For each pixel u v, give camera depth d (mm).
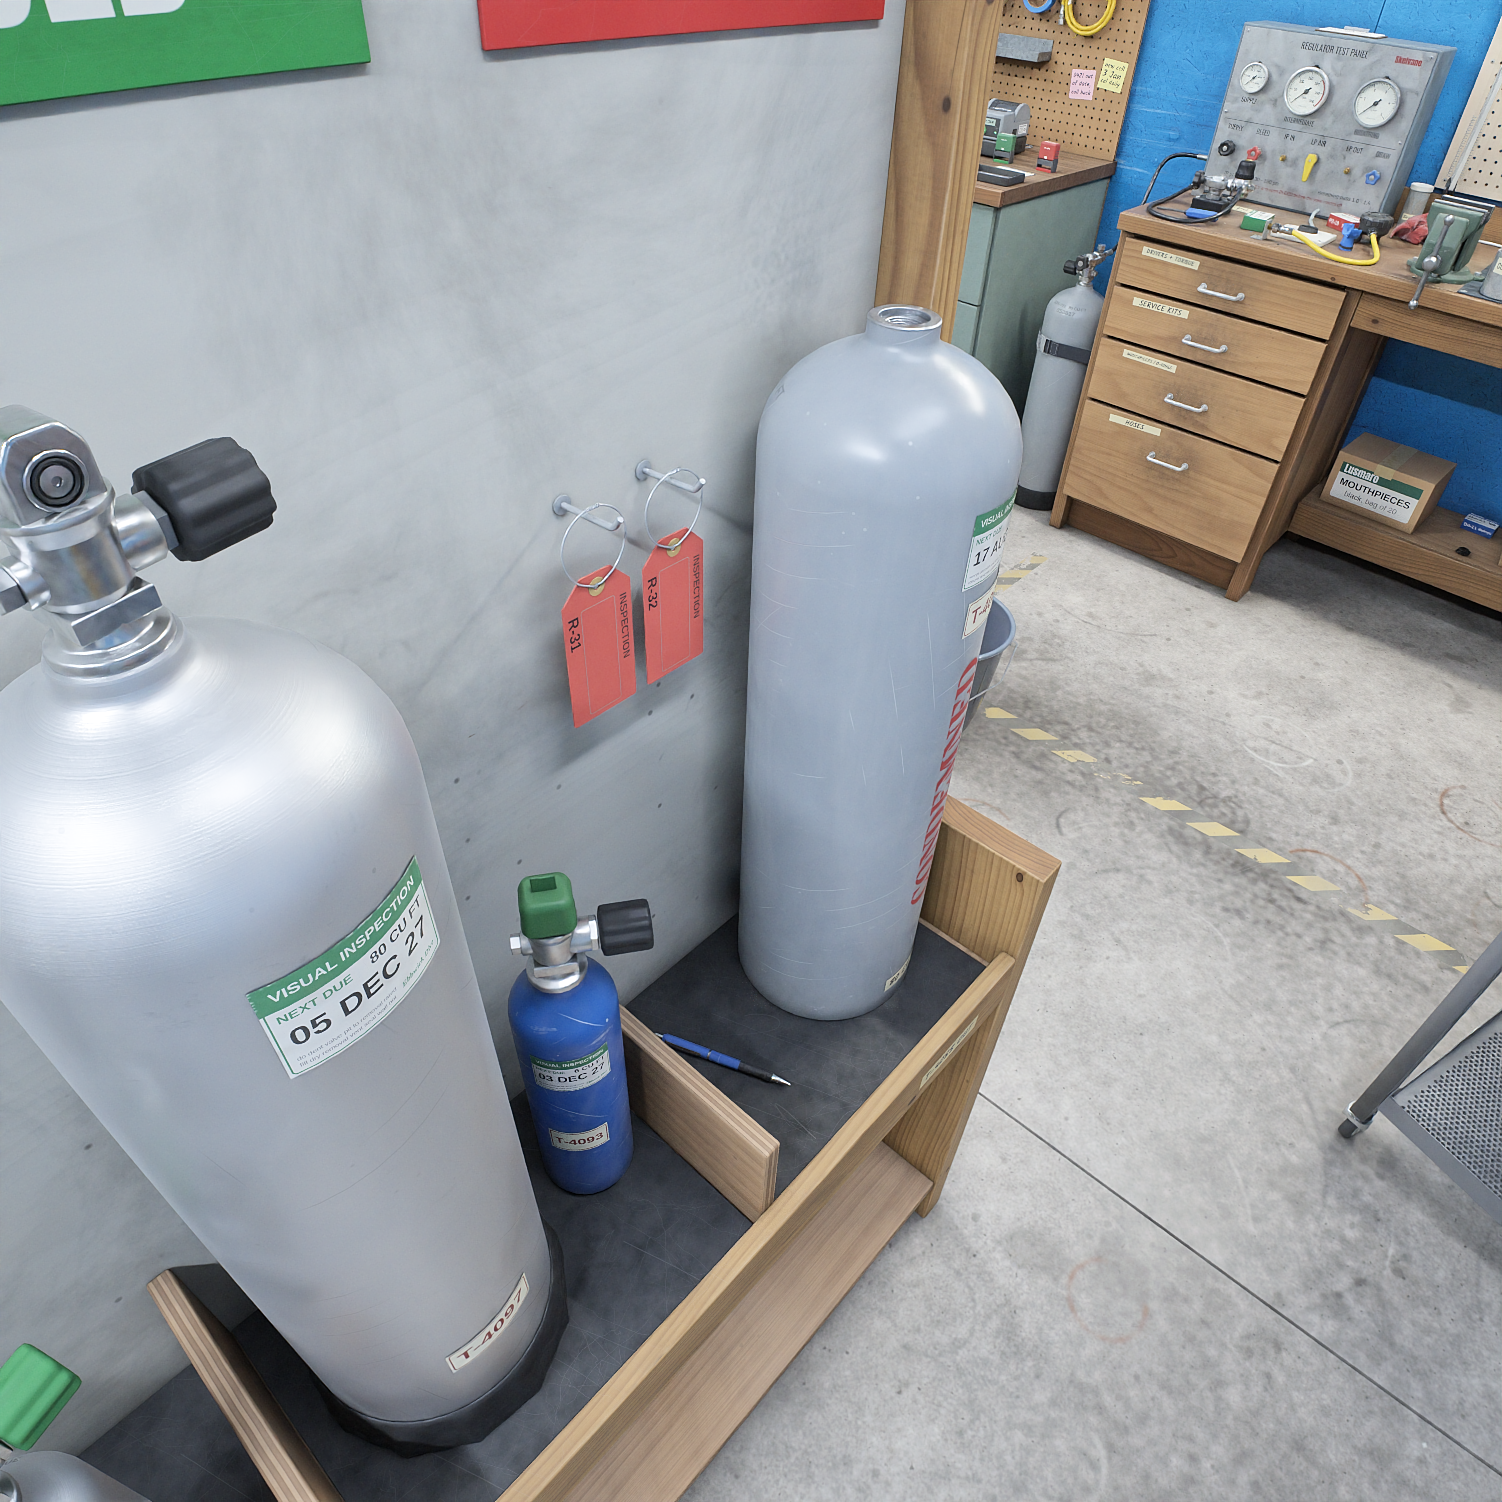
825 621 690
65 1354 645
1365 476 2681
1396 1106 1446
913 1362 1320
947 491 619
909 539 636
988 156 2905
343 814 363
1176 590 2810
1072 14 2786
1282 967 1833
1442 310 2096
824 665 714
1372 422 2825
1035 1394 1294
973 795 2152
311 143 419
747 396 713
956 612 690
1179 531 2766
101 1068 365
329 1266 495
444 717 639
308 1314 535
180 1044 356
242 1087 382
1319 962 1844
